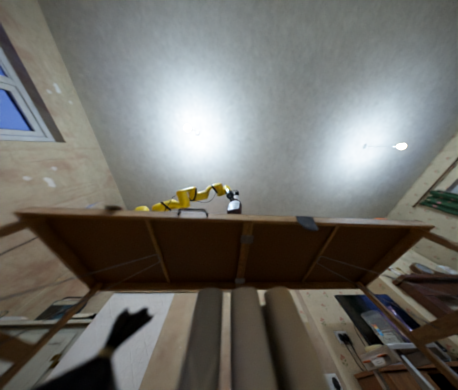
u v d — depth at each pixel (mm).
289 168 2228
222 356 881
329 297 1541
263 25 1398
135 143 1931
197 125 1846
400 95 1767
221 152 2047
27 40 1211
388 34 1471
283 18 1380
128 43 1423
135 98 1665
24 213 389
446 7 1388
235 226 499
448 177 2086
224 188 1070
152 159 2057
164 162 2089
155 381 770
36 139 1372
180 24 1371
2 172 1109
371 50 1532
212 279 682
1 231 344
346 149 2105
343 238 561
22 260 1241
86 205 1786
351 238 563
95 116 1743
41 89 1314
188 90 1647
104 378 235
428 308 1244
